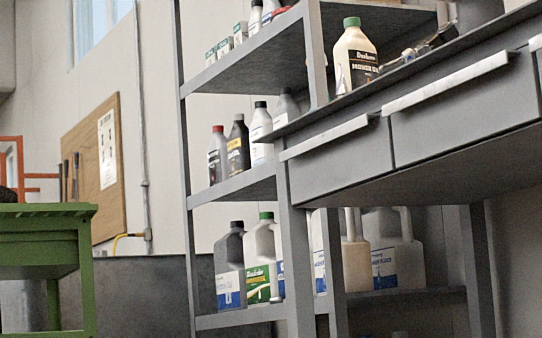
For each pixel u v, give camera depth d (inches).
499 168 86.98
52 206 112.88
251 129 130.66
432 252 122.23
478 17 83.55
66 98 268.05
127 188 222.43
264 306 120.59
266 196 144.16
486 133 73.63
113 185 228.61
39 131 293.85
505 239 110.09
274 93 151.58
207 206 183.07
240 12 171.98
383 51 131.41
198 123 187.33
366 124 85.75
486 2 83.67
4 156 289.57
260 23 133.22
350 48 95.51
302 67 138.84
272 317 118.64
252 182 123.95
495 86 72.77
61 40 273.94
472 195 102.42
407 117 82.78
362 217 126.46
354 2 114.68
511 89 71.17
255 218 165.60
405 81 83.39
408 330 126.30
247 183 125.20
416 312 124.87
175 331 150.09
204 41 185.51
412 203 104.46
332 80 142.94
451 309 118.49
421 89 78.68
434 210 122.08
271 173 119.48
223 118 177.44
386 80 83.60
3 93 327.55
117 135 226.54
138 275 149.56
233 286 135.23
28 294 142.52
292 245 99.93
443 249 120.26
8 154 341.06
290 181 100.63
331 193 96.44
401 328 127.70
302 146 95.65
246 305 134.01
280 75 141.99
